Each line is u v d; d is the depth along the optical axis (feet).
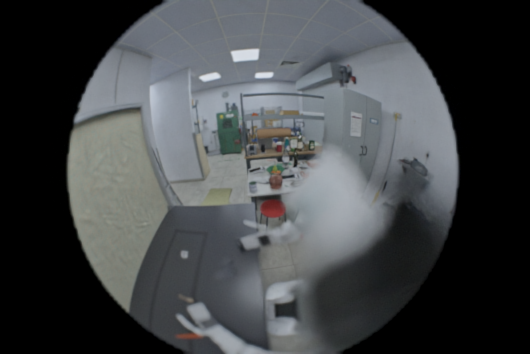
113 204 0.991
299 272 3.360
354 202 0.311
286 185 4.370
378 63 2.401
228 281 1.443
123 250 0.860
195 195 8.123
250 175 5.244
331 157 0.642
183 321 0.380
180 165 9.267
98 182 0.649
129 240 1.156
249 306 1.037
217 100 14.739
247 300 1.138
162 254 1.645
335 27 1.929
